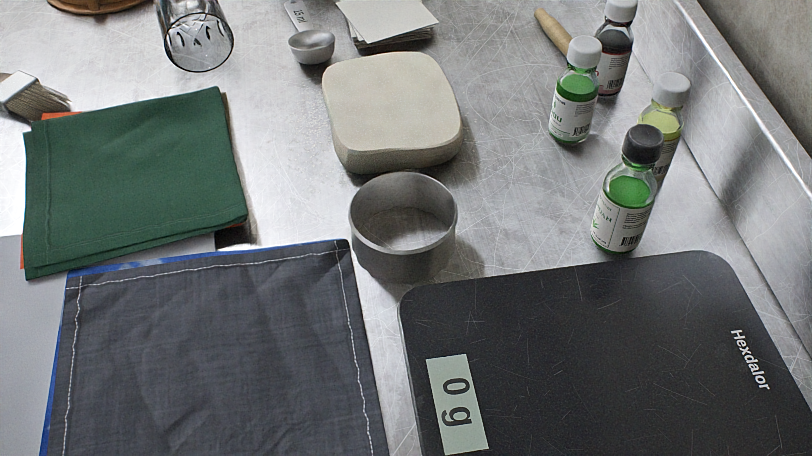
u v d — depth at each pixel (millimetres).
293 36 666
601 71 615
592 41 545
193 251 525
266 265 519
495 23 707
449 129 574
